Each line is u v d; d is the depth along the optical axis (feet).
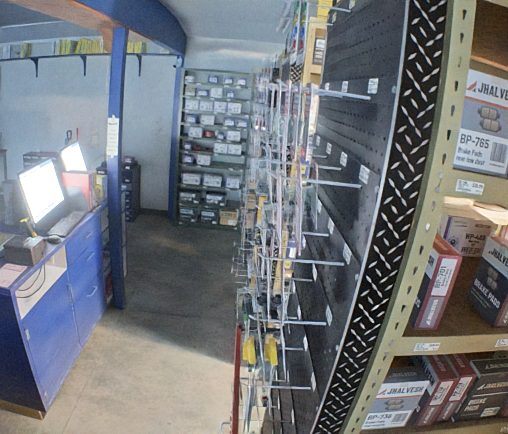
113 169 8.568
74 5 4.971
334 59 2.858
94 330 8.870
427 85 1.480
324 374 2.275
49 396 5.836
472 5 1.339
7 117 15.909
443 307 1.987
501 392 2.282
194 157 16.621
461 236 3.190
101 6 5.858
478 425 2.334
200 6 10.225
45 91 15.518
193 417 6.667
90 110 15.884
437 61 1.438
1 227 6.674
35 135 16.262
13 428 5.411
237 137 15.237
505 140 1.622
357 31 2.206
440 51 1.419
